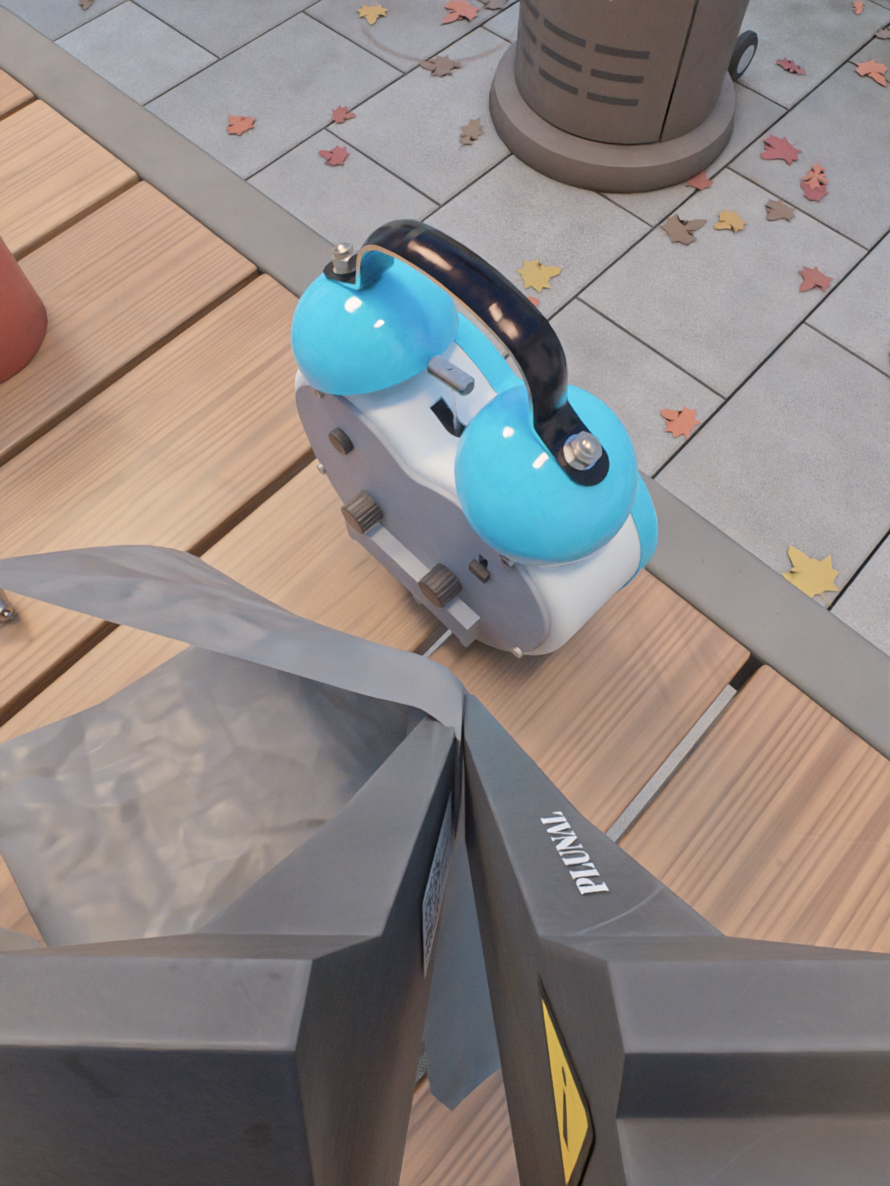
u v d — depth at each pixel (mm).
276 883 76
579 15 1198
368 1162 69
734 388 1237
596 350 1264
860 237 1370
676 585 301
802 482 1166
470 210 1390
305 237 373
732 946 58
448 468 199
